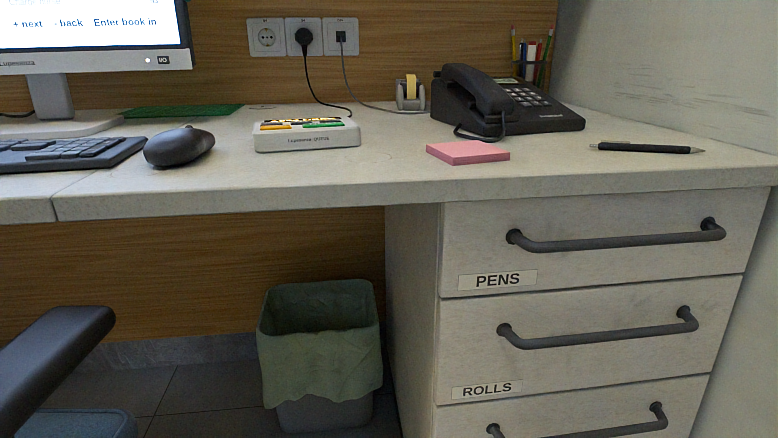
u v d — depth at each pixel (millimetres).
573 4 988
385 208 1088
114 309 1176
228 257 1167
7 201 394
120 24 674
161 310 1196
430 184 446
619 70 841
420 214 616
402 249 819
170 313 1203
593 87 931
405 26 1020
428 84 1076
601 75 900
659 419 618
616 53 847
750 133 575
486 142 605
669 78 714
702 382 641
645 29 762
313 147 567
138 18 676
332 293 1132
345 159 521
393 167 485
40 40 662
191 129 510
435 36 1037
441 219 495
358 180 439
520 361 575
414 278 697
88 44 676
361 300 1144
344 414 1034
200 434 1041
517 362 575
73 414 520
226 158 529
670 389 637
